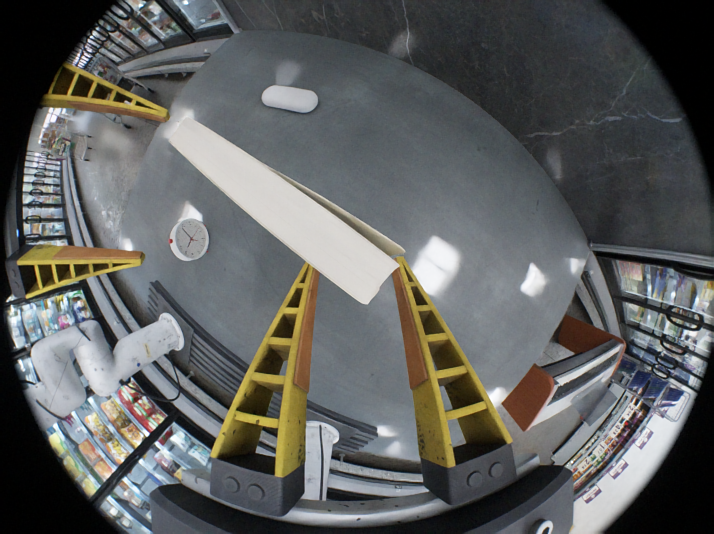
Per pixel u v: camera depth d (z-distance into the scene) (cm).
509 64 17.1
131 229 38.3
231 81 32.3
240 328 42.2
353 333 41.9
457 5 10.2
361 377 43.7
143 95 83.7
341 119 35.4
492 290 40.6
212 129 34.8
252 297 41.0
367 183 37.5
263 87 33.3
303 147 36.3
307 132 35.8
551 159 30.5
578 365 52.1
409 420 46.4
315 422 40.5
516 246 39.0
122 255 5.0
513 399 64.8
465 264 39.7
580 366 50.1
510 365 44.0
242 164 6.2
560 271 39.9
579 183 27.6
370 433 43.0
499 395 45.8
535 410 48.3
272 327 6.0
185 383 115.6
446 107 34.4
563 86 12.2
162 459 48.1
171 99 92.0
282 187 6.2
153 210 37.6
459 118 34.8
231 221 38.5
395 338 42.1
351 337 42.1
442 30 17.9
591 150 17.6
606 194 20.9
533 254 39.3
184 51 54.3
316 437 36.6
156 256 39.7
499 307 41.2
